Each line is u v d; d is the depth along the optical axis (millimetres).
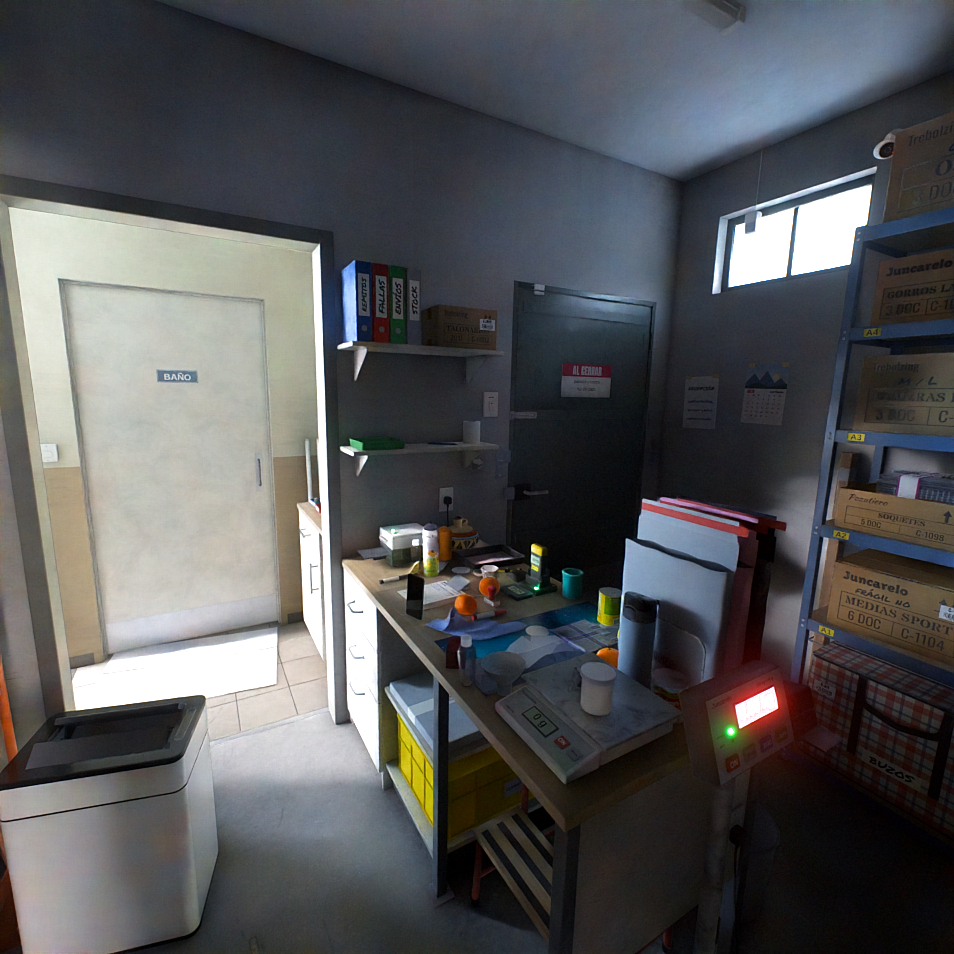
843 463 2094
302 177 1826
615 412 2808
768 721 920
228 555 3010
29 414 1588
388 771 1836
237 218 1736
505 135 2203
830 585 2171
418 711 1618
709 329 2716
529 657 1358
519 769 966
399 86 1945
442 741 1390
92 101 1508
